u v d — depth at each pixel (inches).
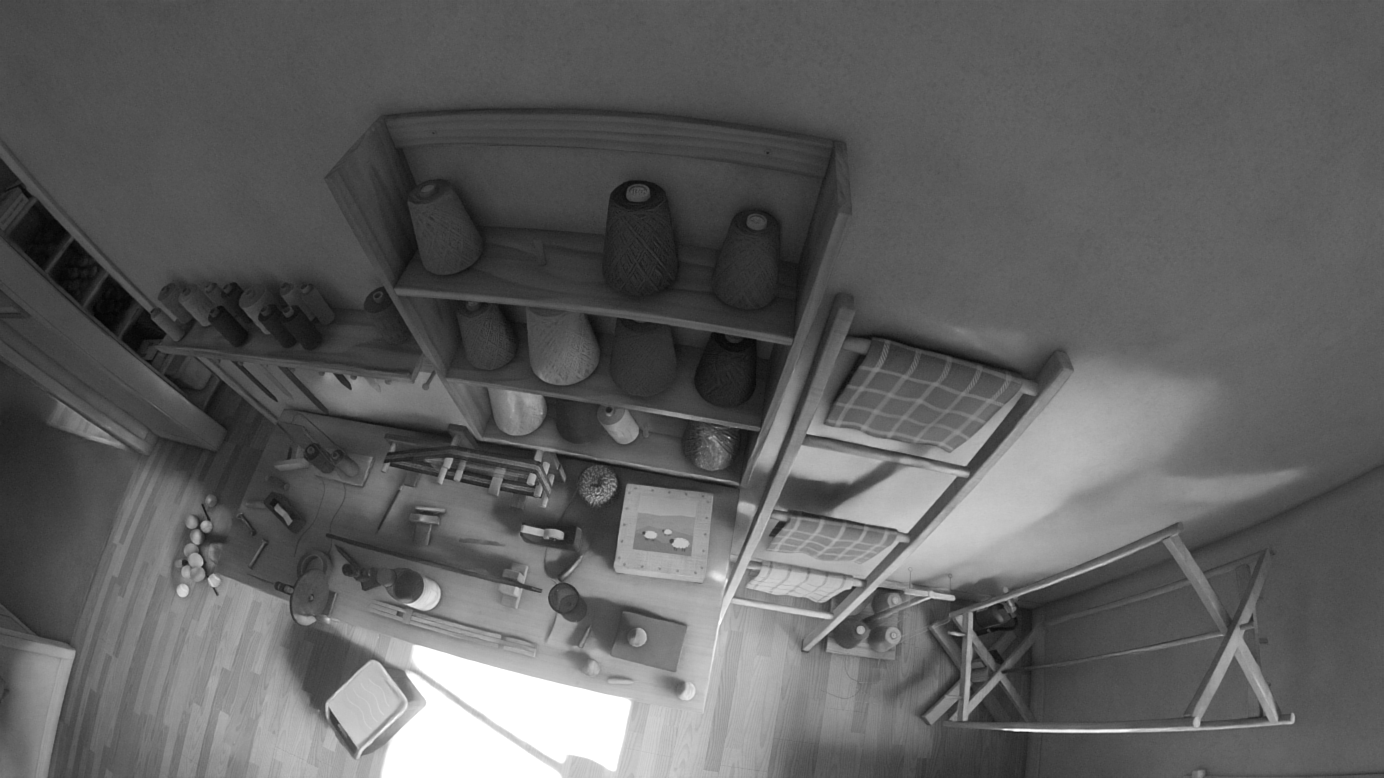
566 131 22.23
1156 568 53.83
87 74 17.13
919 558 69.09
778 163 21.86
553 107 21.60
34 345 61.41
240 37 17.29
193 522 86.98
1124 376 27.85
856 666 79.18
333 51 18.75
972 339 29.78
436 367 35.53
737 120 20.77
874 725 75.23
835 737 74.76
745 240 22.75
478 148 24.34
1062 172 17.88
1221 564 42.47
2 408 105.84
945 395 32.24
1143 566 55.32
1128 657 55.48
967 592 80.15
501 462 49.56
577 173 25.23
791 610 68.37
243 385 60.01
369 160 22.33
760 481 56.45
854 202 23.40
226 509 90.67
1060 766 62.61
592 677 49.94
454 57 19.30
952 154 19.29
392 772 72.39
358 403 58.31
